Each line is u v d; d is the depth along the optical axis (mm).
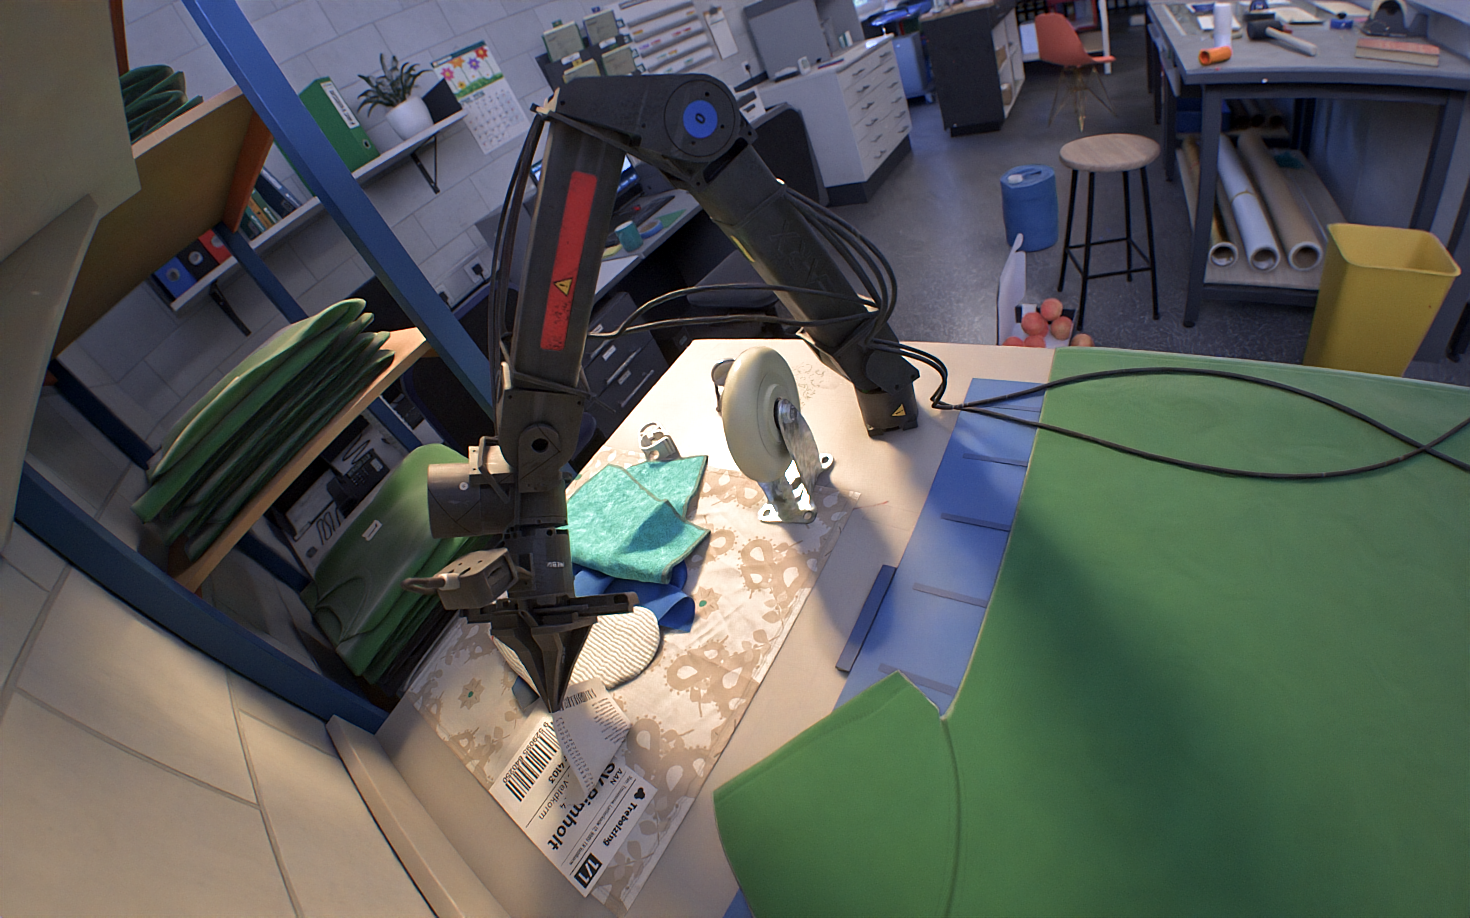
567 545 442
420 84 1747
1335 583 267
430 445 901
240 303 1442
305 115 405
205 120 366
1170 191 2193
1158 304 1719
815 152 3237
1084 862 243
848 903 279
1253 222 1412
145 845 168
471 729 492
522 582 411
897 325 2247
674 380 807
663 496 618
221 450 458
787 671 419
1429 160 797
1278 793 215
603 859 357
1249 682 261
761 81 3375
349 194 458
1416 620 222
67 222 219
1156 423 419
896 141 3525
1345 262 928
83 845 136
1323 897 169
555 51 2086
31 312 212
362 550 772
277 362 484
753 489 578
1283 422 358
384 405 1118
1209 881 205
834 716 367
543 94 2177
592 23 2182
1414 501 264
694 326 2974
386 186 1752
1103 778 269
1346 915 156
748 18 3057
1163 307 1699
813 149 3193
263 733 375
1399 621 229
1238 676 267
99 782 174
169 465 405
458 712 513
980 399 533
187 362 1340
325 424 538
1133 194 2292
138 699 262
